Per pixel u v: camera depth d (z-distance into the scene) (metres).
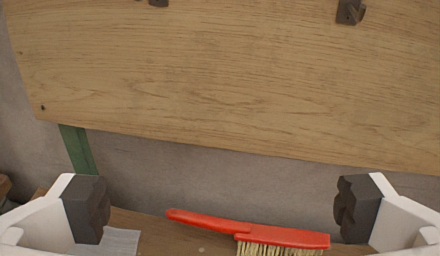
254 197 0.662
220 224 0.544
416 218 0.078
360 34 0.327
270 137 0.437
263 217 0.698
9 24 0.403
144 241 0.590
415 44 0.316
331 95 0.380
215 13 0.348
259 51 0.365
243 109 0.418
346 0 0.306
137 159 0.662
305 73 0.370
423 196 0.575
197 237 0.601
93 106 0.467
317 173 0.589
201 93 0.416
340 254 0.565
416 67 0.332
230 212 0.708
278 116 0.414
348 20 0.319
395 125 0.385
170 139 0.475
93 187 0.099
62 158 0.721
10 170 0.826
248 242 0.552
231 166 0.620
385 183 0.096
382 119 0.384
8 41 0.541
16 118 0.674
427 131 0.379
